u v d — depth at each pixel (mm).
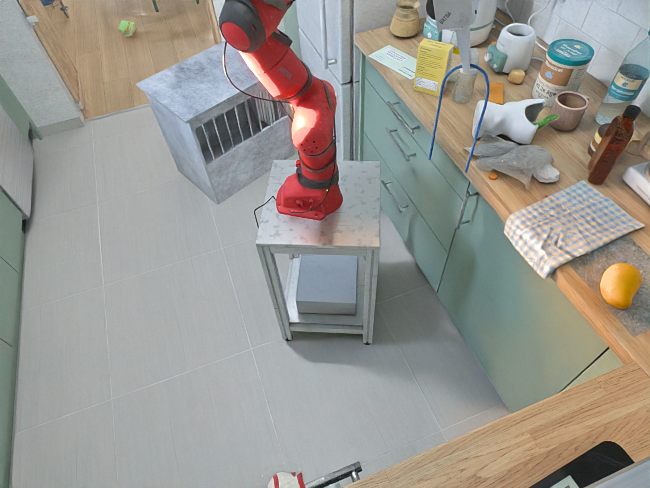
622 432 812
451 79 1524
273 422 1735
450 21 665
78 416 1785
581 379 1136
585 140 1302
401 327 1958
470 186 1356
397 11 1659
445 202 1544
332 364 1868
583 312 993
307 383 1823
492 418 1705
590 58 1280
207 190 2449
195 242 2309
